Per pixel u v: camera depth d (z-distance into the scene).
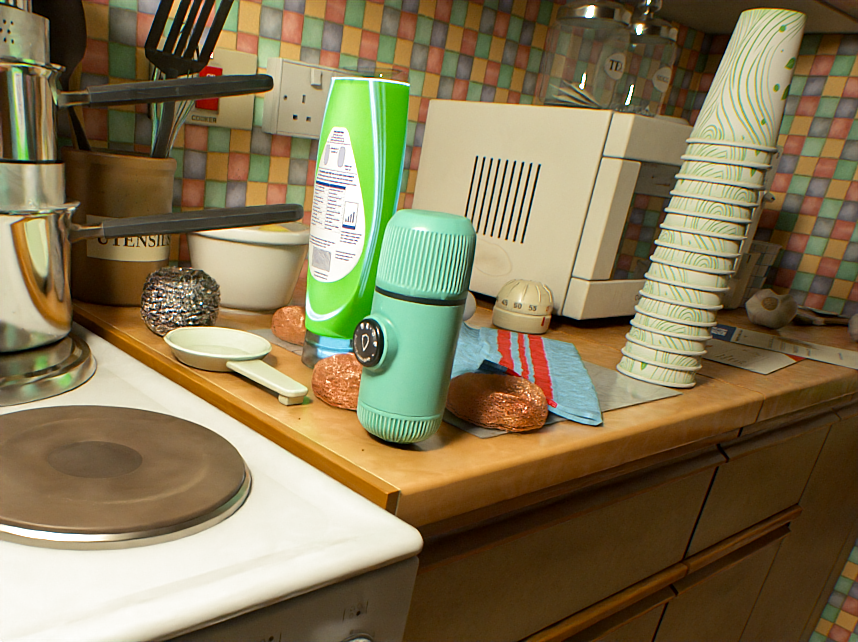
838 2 1.158
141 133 0.893
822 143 1.408
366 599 0.417
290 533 0.420
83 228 0.630
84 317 0.775
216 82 0.644
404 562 0.428
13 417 0.498
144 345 0.703
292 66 0.947
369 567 0.400
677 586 0.927
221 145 0.962
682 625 1.003
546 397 0.660
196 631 0.347
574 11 0.945
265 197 1.031
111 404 0.570
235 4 0.902
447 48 1.123
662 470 0.770
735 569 1.052
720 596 1.058
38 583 0.349
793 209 1.462
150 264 0.824
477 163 1.055
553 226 0.981
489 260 1.067
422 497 0.493
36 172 0.569
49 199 0.590
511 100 1.247
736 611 1.139
